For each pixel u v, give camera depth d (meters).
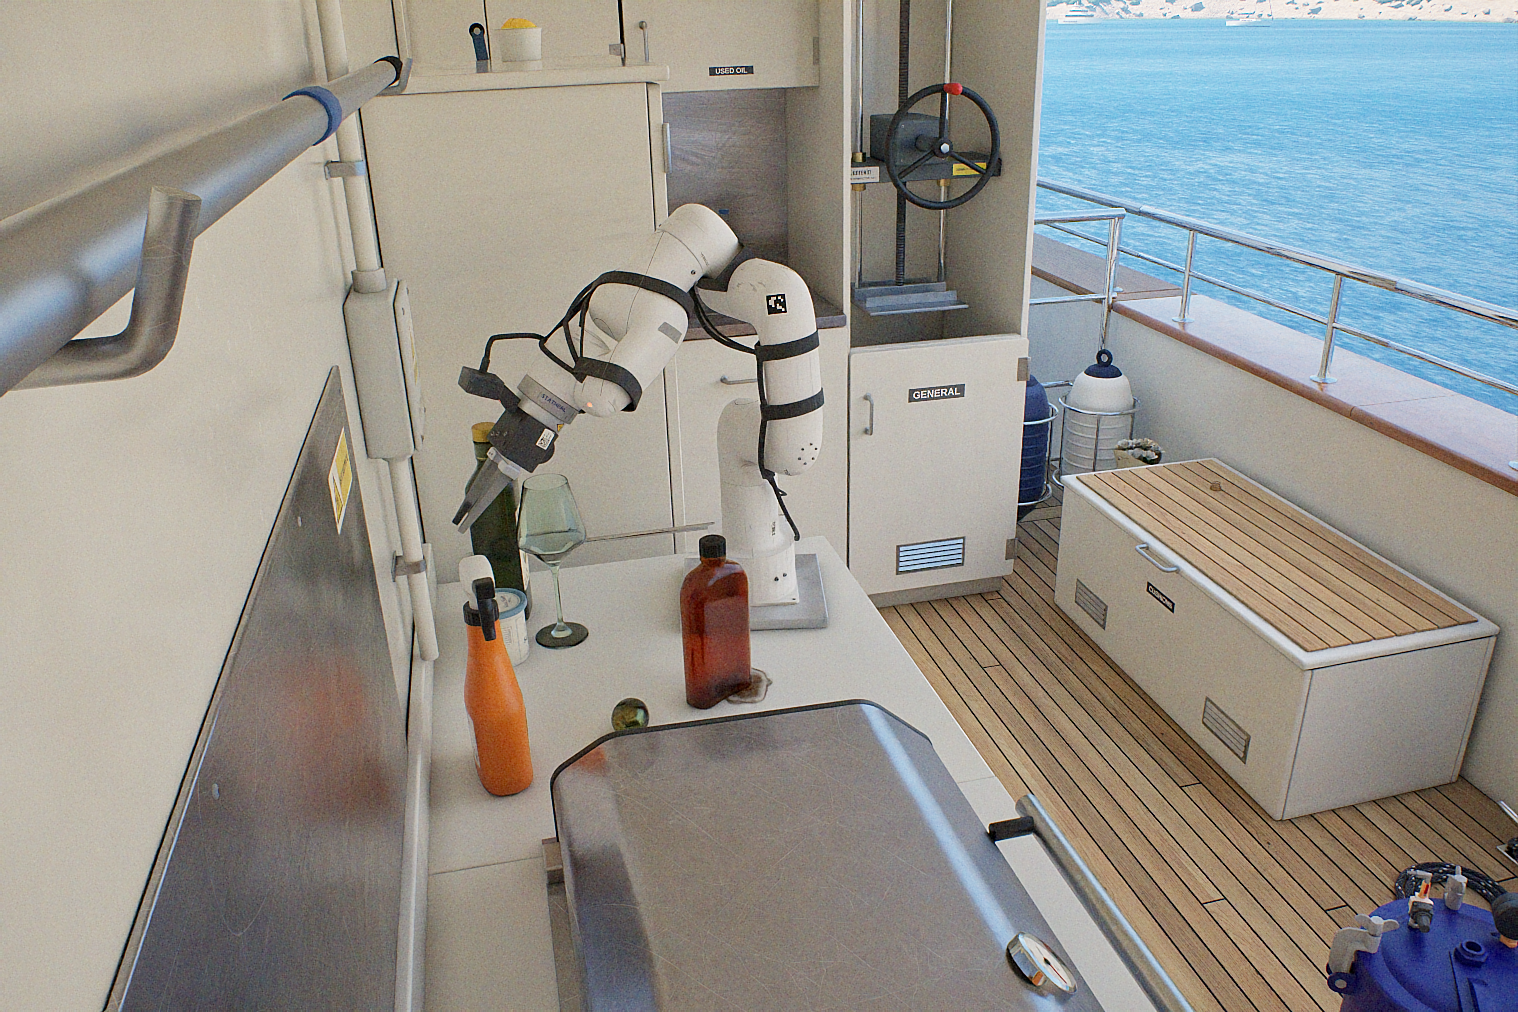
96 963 0.354
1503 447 2.574
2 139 0.356
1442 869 2.355
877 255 3.650
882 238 3.632
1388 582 2.662
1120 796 2.649
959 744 1.314
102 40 0.468
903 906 0.908
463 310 1.669
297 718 0.677
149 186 0.295
